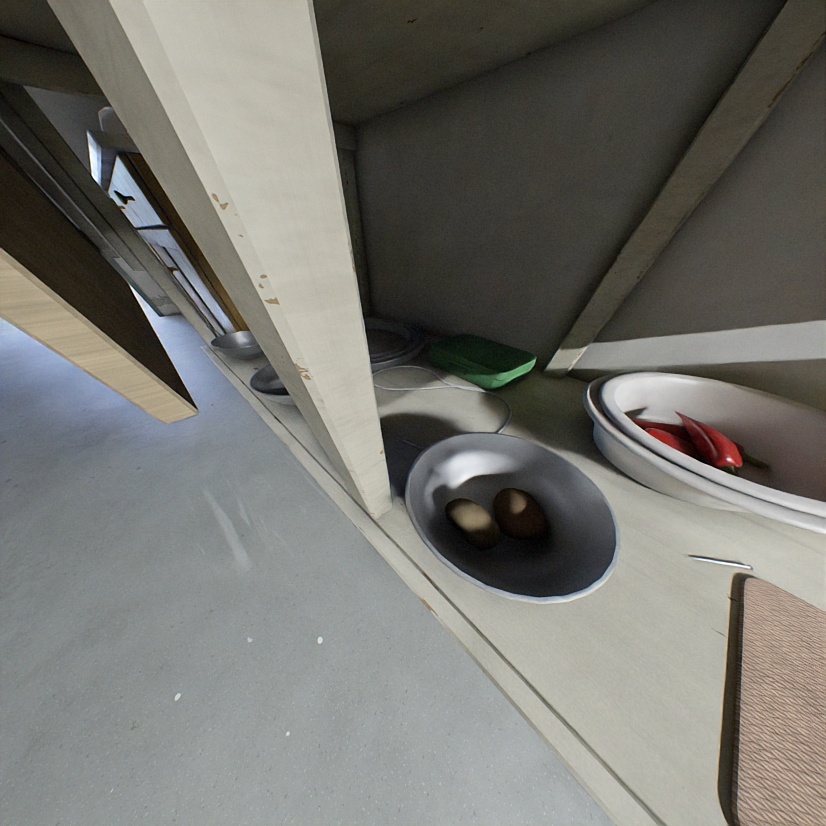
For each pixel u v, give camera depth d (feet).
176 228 1.813
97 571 1.632
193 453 2.498
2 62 0.951
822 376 1.017
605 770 0.473
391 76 1.175
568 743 0.498
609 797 0.451
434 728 1.116
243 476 2.263
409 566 0.762
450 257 1.848
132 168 1.555
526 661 0.595
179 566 1.656
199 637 1.367
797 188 0.825
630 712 0.532
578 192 1.182
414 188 1.721
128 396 0.375
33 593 1.533
